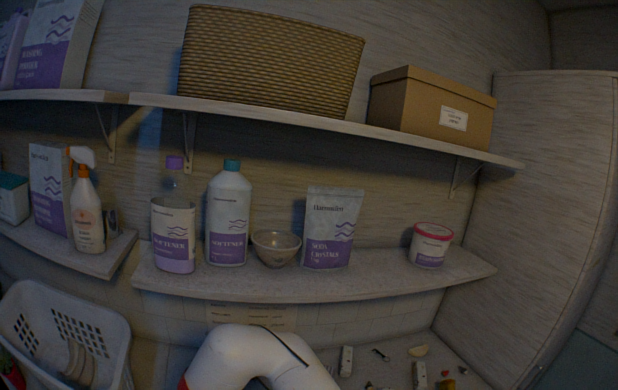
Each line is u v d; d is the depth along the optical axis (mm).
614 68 661
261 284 537
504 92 852
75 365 298
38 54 279
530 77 730
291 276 597
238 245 575
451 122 604
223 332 266
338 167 770
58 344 324
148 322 642
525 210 730
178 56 578
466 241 970
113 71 517
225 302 719
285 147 713
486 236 877
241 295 484
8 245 357
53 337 319
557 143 629
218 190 536
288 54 464
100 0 401
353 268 689
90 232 403
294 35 458
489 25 878
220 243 554
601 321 565
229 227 557
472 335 809
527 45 982
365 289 589
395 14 744
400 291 612
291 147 718
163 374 520
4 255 333
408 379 718
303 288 555
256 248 589
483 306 807
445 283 665
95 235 414
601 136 464
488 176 911
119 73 526
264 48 447
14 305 185
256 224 722
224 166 555
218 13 400
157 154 604
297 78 482
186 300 679
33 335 243
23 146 400
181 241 475
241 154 679
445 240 702
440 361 808
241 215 568
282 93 479
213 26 404
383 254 807
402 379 719
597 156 479
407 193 862
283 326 797
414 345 917
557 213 605
